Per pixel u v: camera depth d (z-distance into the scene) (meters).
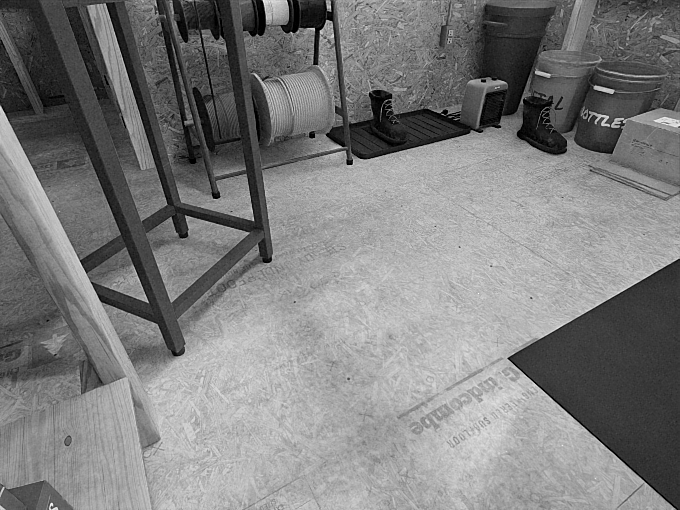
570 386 0.932
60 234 0.574
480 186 1.727
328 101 1.770
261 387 0.938
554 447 0.822
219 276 1.075
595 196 1.654
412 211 1.565
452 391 0.927
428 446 0.825
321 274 1.263
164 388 0.936
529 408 0.892
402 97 2.372
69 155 2.001
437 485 0.765
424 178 1.790
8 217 0.489
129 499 0.544
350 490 0.758
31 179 0.519
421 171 1.846
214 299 1.174
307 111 1.742
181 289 1.210
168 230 1.465
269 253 1.287
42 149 2.066
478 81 2.160
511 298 1.173
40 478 0.567
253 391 0.929
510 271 1.272
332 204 1.610
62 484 0.560
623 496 0.748
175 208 1.341
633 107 1.844
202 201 1.633
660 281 1.224
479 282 1.230
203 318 1.114
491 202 1.618
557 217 1.526
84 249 1.373
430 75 2.390
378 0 1.993
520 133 2.150
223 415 0.882
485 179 1.780
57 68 0.603
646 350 1.014
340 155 1.993
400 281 1.235
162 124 1.796
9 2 0.571
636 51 2.120
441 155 1.988
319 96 1.747
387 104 2.084
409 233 1.444
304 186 1.733
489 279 1.241
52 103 2.512
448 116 2.445
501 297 1.177
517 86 2.338
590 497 0.747
